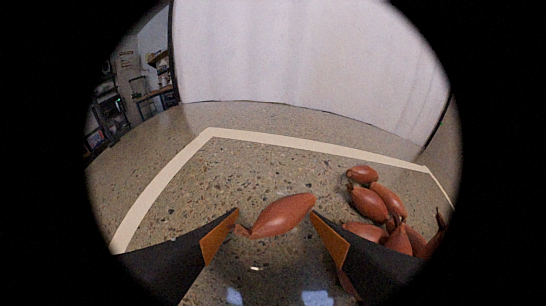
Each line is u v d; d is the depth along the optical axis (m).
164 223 0.068
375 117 0.407
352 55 0.271
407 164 0.180
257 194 0.118
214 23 0.243
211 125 0.253
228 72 0.407
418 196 0.094
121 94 0.845
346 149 0.207
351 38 0.225
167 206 0.084
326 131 0.269
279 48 0.327
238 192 0.117
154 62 1.022
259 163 0.158
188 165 0.140
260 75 0.405
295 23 0.242
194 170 0.134
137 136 0.200
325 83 0.381
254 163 0.157
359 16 0.141
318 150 0.195
